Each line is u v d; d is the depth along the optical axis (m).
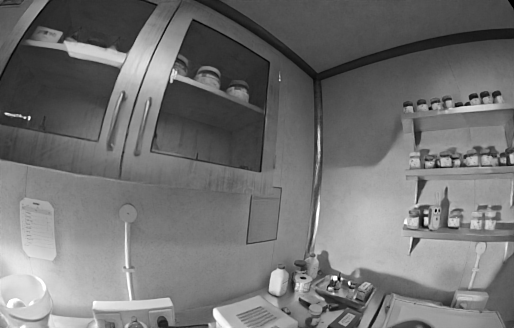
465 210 0.448
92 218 0.424
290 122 1.070
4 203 0.194
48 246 0.300
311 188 1.203
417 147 0.708
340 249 0.998
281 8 0.716
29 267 0.228
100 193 0.449
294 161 1.081
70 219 0.371
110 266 0.443
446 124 0.523
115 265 0.455
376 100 0.923
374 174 0.909
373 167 0.919
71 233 0.368
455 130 0.521
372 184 0.912
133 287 0.483
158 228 0.575
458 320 0.192
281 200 0.996
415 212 0.571
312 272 0.939
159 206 0.583
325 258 1.067
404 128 0.714
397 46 0.733
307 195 1.169
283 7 0.707
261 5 0.710
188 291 0.623
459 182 0.496
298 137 1.118
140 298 0.491
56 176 0.347
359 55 0.948
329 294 0.717
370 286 0.665
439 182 0.590
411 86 0.725
